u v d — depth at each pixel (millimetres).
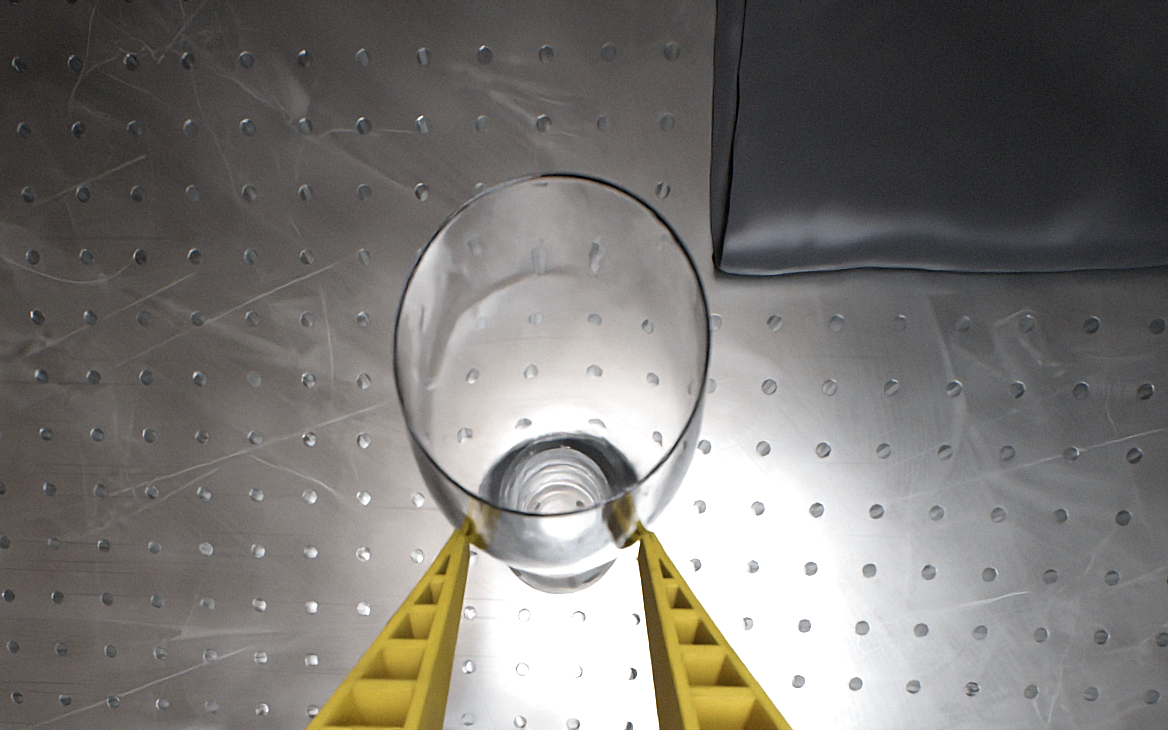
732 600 262
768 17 223
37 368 269
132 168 254
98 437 275
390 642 133
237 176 252
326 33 242
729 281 245
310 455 266
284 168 250
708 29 233
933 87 223
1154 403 240
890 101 224
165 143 252
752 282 244
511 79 240
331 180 249
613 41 235
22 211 260
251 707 285
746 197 225
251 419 266
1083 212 216
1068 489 247
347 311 256
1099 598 252
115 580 280
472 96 241
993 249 224
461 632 273
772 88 225
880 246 225
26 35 250
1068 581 252
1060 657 257
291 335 259
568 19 235
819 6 222
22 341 268
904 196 218
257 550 278
